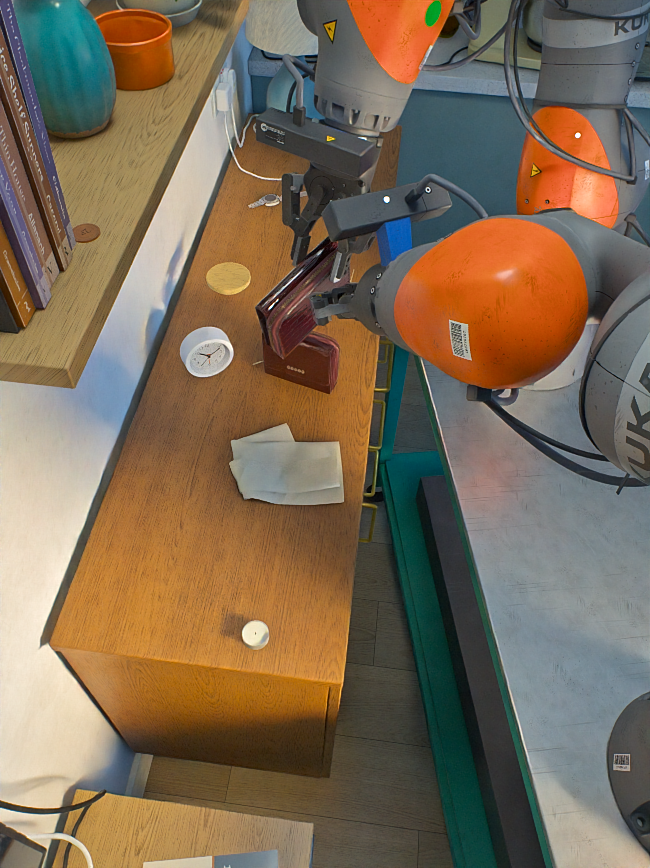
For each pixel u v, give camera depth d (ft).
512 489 3.844
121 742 4.761
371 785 5.375
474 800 4.674
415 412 7.671
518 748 3.124
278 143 2.382
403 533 5.911
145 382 4.413
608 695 3.169
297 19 4.922
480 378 1.724
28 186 1.722
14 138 1.640
